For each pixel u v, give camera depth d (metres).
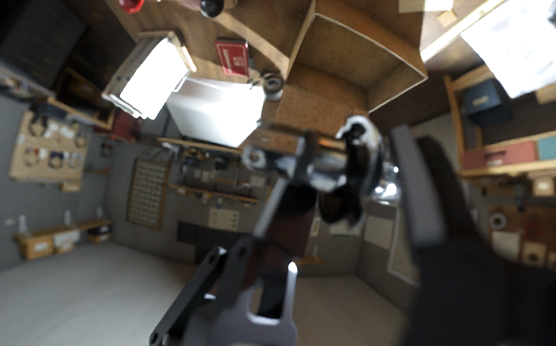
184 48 0.251
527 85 0.158
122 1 0.091
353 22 0.143
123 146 1.868
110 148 1.620
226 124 0.650
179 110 0.540
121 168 1.837
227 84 0.558
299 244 0.057
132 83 0.199
